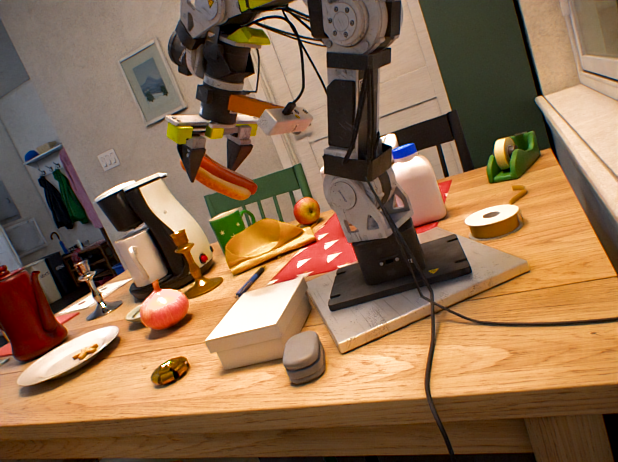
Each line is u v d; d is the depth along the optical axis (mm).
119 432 569
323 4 487
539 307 449
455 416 385
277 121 580
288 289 624
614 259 785
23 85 5895
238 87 652
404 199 609
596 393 334
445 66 1527
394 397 403
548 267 516
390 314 521
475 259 574
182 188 3015
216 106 653
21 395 765
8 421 678
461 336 453
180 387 575
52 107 3169
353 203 569
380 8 469
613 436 1152
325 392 449
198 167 681
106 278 5804
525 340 409
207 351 651
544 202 709
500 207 688
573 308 427
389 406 406
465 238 653
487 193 861
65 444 730
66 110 3134
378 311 539
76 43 2912
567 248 541
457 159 2395
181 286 1048
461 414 382
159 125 2906
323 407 434
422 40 2255
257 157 2739
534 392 351
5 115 6197
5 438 682
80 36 2883
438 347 450
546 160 922
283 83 2585
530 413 359
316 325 600
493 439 443
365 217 569
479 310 485
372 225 609
